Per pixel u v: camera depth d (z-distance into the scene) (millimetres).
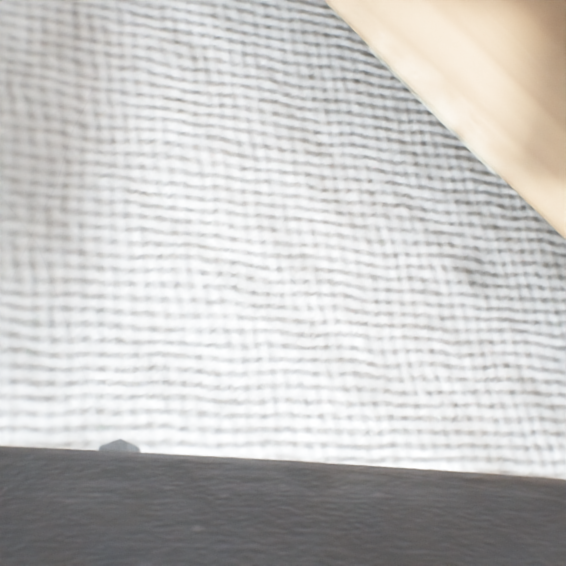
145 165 209
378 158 233
